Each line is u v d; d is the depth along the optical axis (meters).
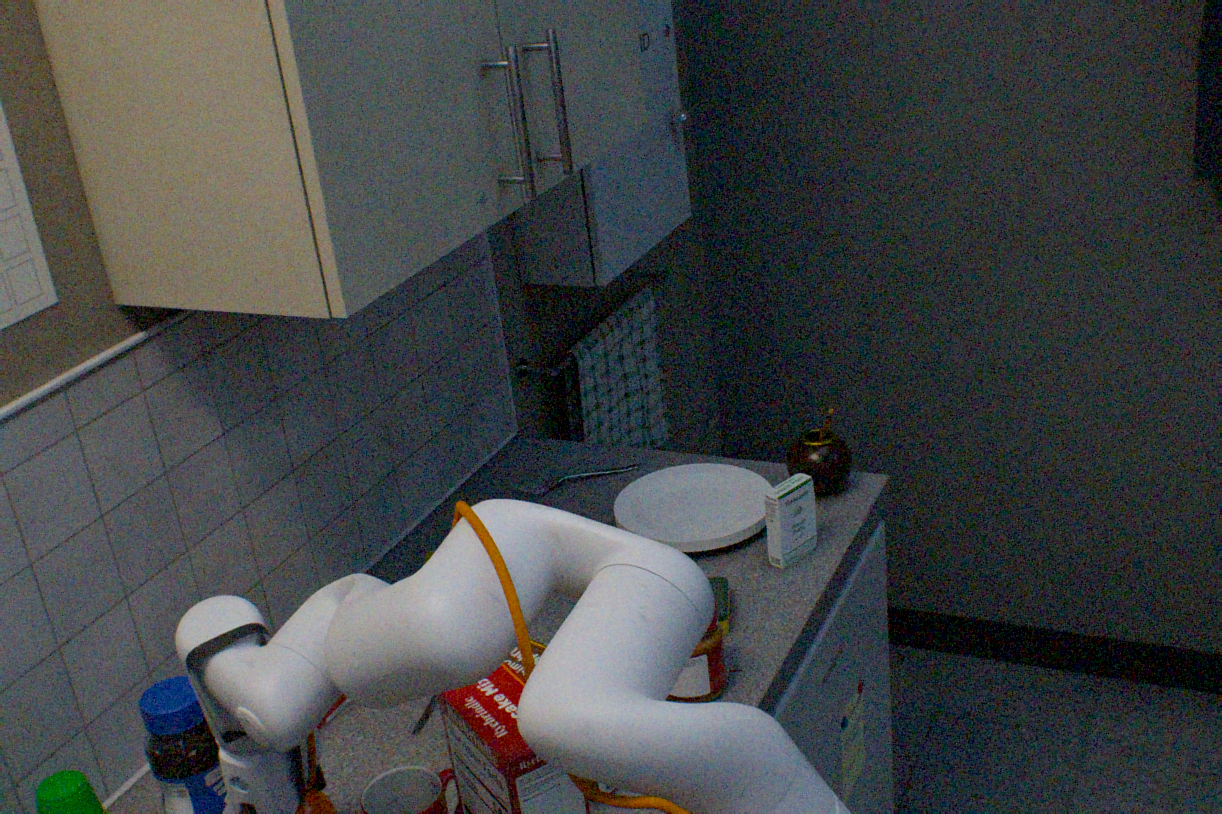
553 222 2.160
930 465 2.911
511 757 1.159
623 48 1.819
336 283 1.319
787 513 1.757
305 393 1.749
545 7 1.624
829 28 2.610
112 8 1.291
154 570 1.534
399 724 1.573
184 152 1.328
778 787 0.878
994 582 2.964
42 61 1.347
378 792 1.343
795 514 1.769
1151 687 2.893
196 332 1.562
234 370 1.625
